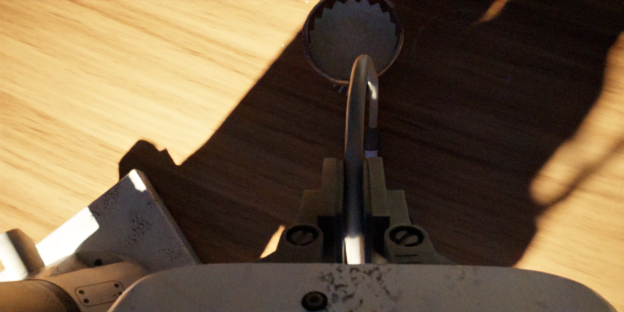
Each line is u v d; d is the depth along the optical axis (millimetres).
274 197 391
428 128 383
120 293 325
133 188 393
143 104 429
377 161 158
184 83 427
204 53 430
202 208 399
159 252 377
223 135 410
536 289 85
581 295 83
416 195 373
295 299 85
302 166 393
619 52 373
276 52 419
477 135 376
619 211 348
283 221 386
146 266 375
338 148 392
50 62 454
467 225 363
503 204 362
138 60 439
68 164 427
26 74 455
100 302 309
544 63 380
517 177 365
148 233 382
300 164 394
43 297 274
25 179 431
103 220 391
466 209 365
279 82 412
